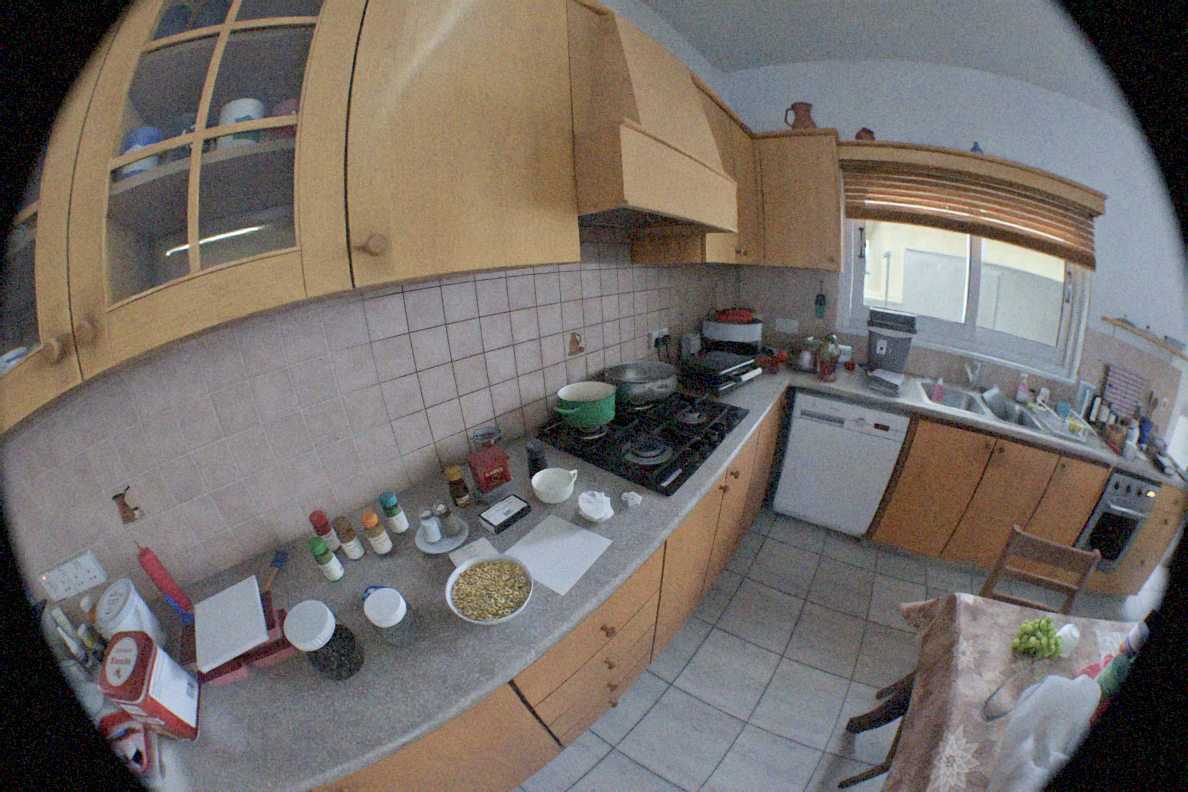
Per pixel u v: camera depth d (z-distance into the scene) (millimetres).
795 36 953
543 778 600
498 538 659
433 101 374
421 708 292
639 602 702
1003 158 600
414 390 804
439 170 426
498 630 446
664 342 1606
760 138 1364
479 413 971
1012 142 500
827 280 1670
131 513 214
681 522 709
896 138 1052
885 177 1174
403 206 404
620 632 670
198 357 374
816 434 1467
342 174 320
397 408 775
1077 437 436
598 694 696
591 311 1245
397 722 260
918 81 763
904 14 414
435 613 465
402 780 240
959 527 948
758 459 1330
